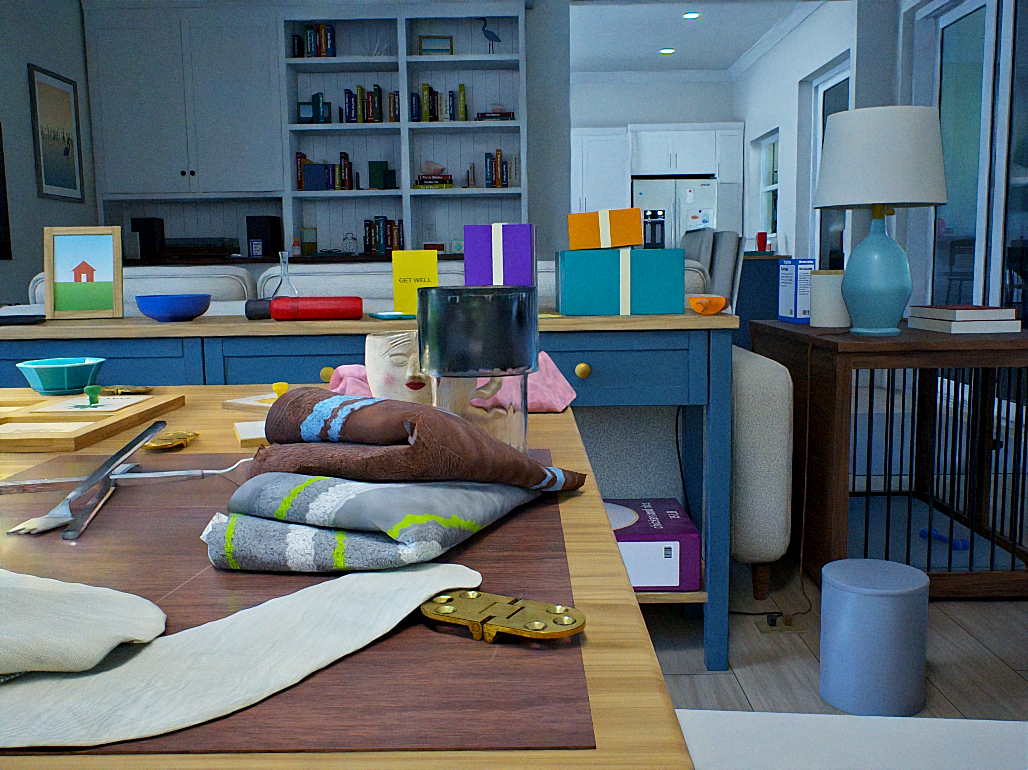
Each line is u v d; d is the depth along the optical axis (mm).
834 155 2489
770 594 2581
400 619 354
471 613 353
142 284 2540
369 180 6419
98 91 6158
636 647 340
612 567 430
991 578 2476
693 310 2245
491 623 342
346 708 294
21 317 2072
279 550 420
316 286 2530
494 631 341
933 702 1941
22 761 268
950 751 848
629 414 2426
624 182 11043
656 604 2520
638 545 2085
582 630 357
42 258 5581
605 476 2446
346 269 2544
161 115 6180
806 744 864
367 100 6291
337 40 6437
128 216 6596
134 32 6116
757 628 2345
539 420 834
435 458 453
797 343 2764
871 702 1870
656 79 11190
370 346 765
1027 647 2206
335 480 440
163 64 6140
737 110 11036
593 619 367
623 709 293
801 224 8778
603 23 8874
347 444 479
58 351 2032
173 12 6114
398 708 294
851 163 2444
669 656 2187
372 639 342
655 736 276
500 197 6560
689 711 931
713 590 2081
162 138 6198
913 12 6256
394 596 384
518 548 457
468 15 6102
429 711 291
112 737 275
